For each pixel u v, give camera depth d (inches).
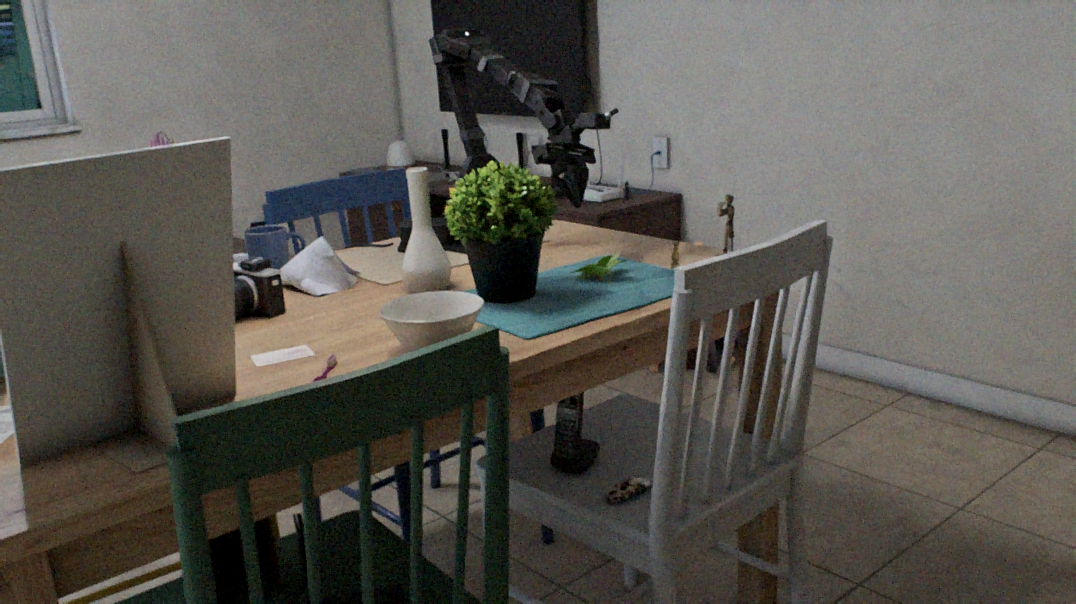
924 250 114.42
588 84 150.85
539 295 65.54
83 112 154.63
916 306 116.93
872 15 112.45
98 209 41.46
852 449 105.88
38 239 40.06
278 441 36.85
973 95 105.72
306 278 69.55
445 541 92.12
